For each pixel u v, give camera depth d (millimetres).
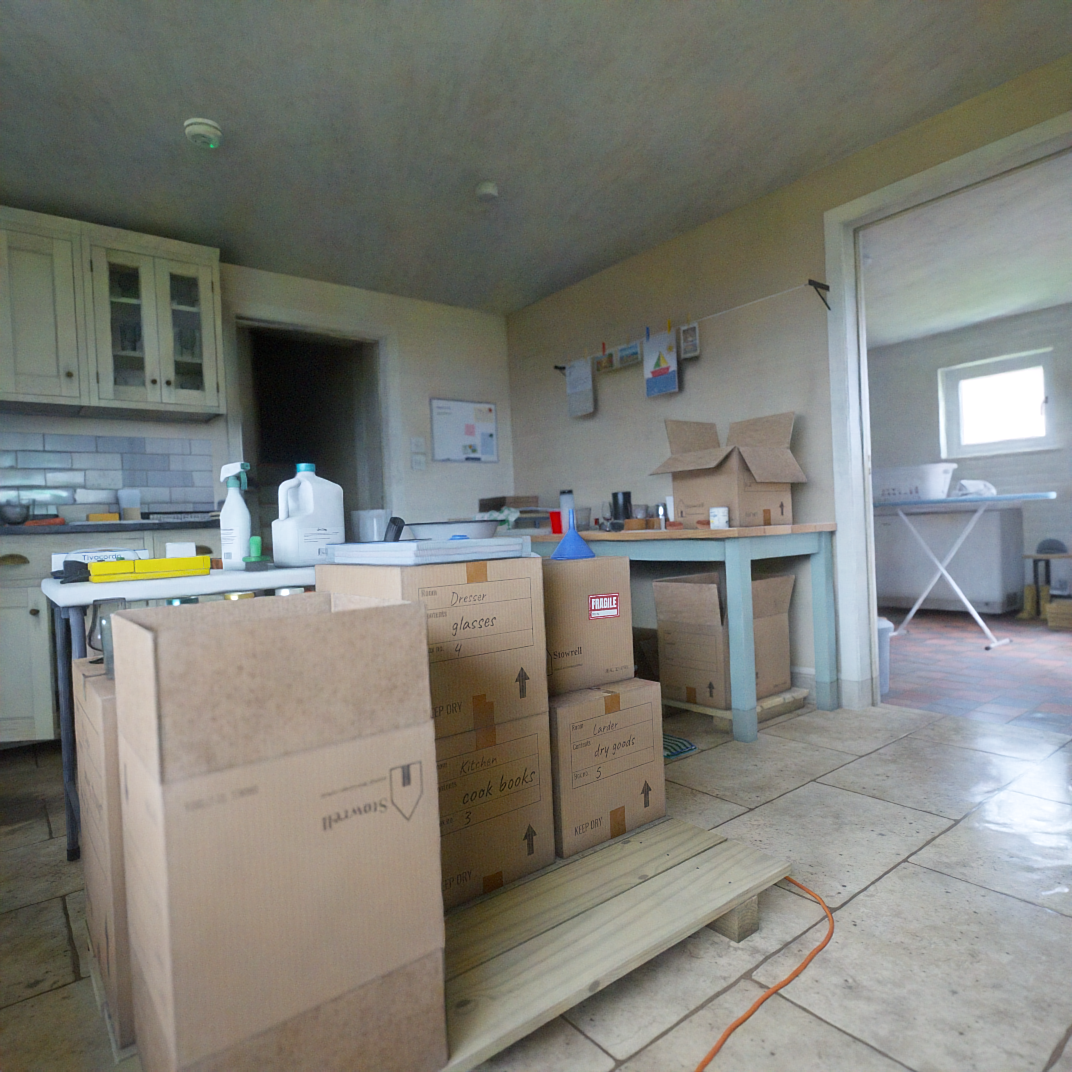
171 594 1473
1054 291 4834
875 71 2272
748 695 2505
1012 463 5452
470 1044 972
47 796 2294
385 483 4209
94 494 3208
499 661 1397
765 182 2989
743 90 2340
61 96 2208
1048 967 1216
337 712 848
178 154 2567
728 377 3299
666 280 3570
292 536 1753
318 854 831
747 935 1340
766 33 2070
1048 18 2062
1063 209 3497
